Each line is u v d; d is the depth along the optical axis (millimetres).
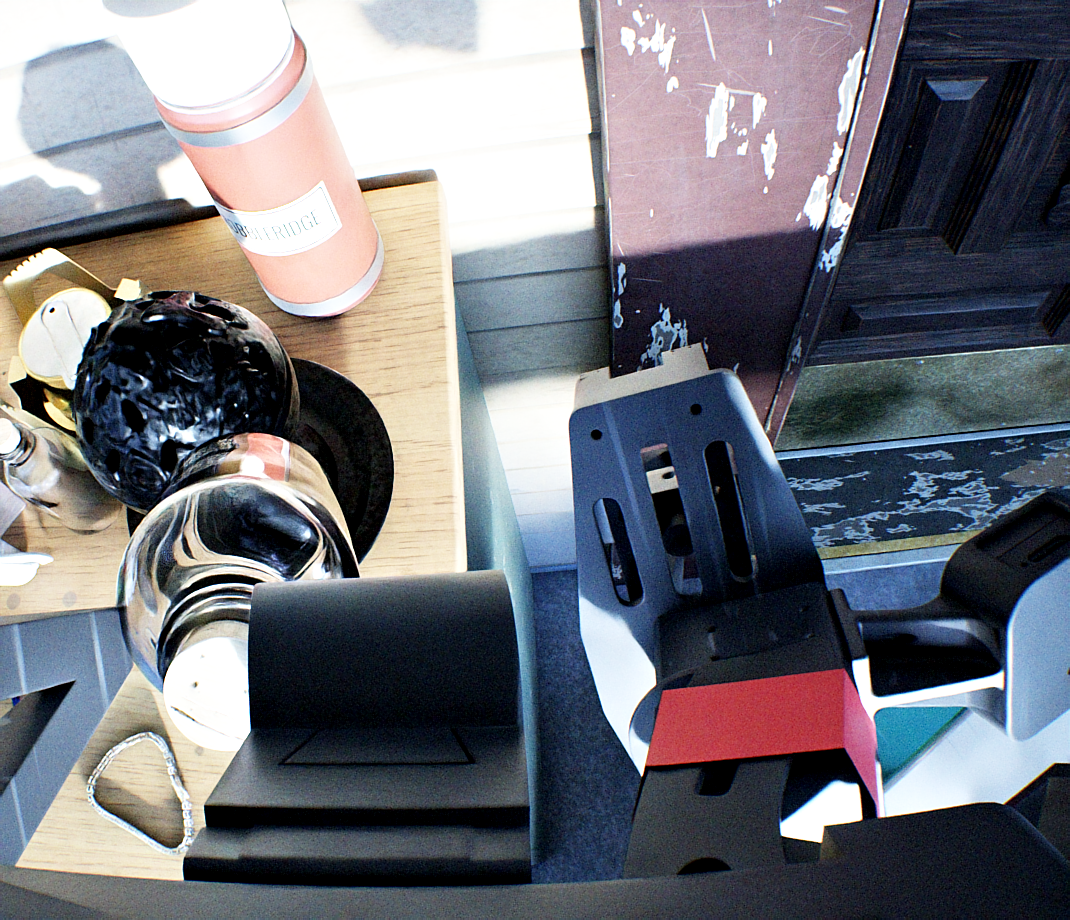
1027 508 192
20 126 520
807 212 537
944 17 567
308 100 408
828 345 1036
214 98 378
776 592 224
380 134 535
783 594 222
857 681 192
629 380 223
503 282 684
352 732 64
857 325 983
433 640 66
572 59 481
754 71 434
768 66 430
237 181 426
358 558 466
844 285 904
